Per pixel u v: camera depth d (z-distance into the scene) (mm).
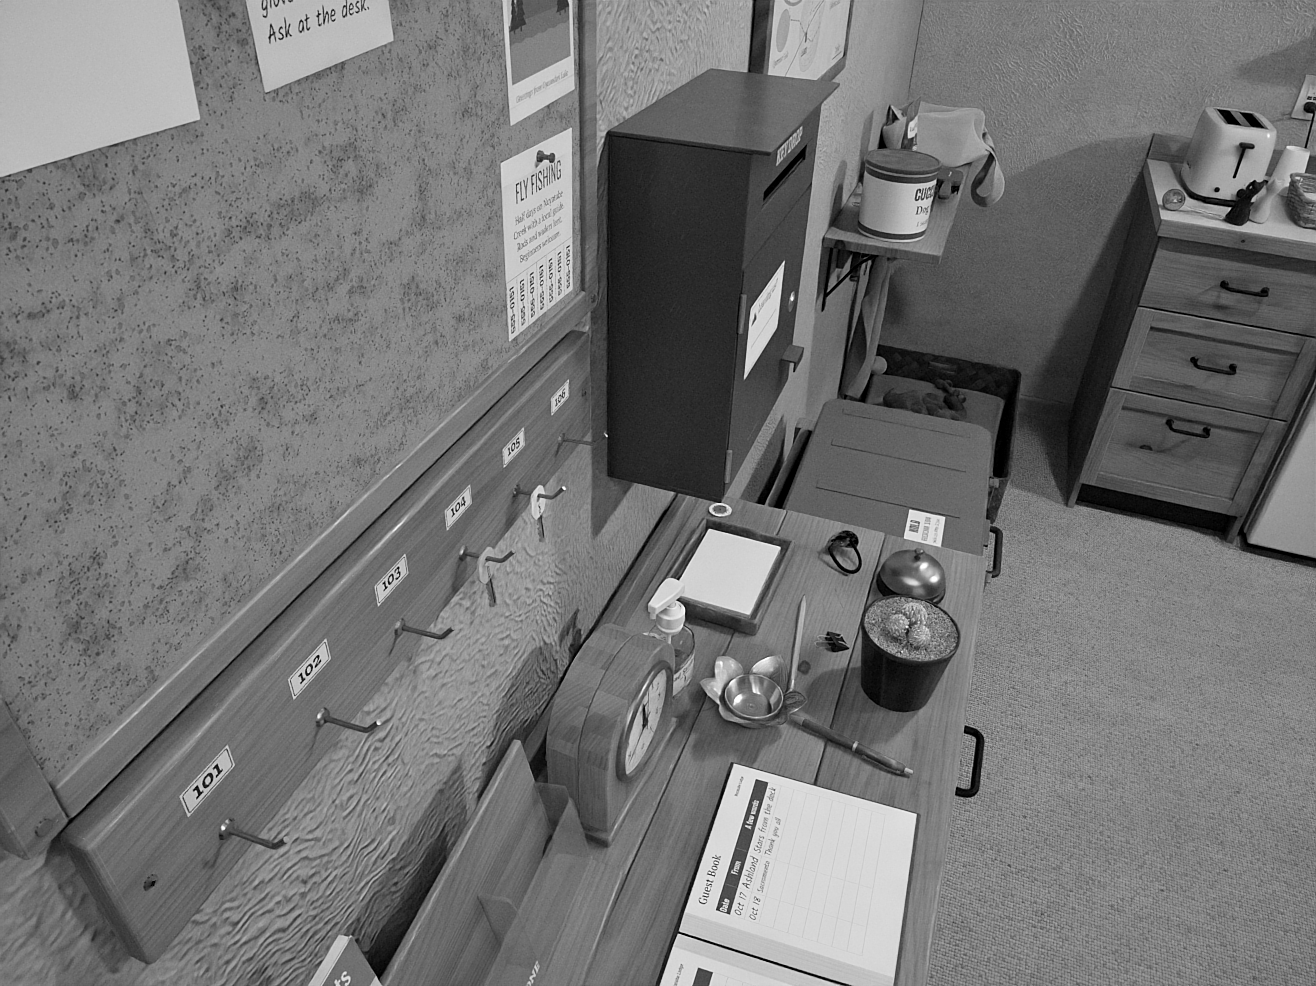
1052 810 1951
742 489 1749
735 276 820
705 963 781
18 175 307
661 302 859
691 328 863
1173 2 2518
